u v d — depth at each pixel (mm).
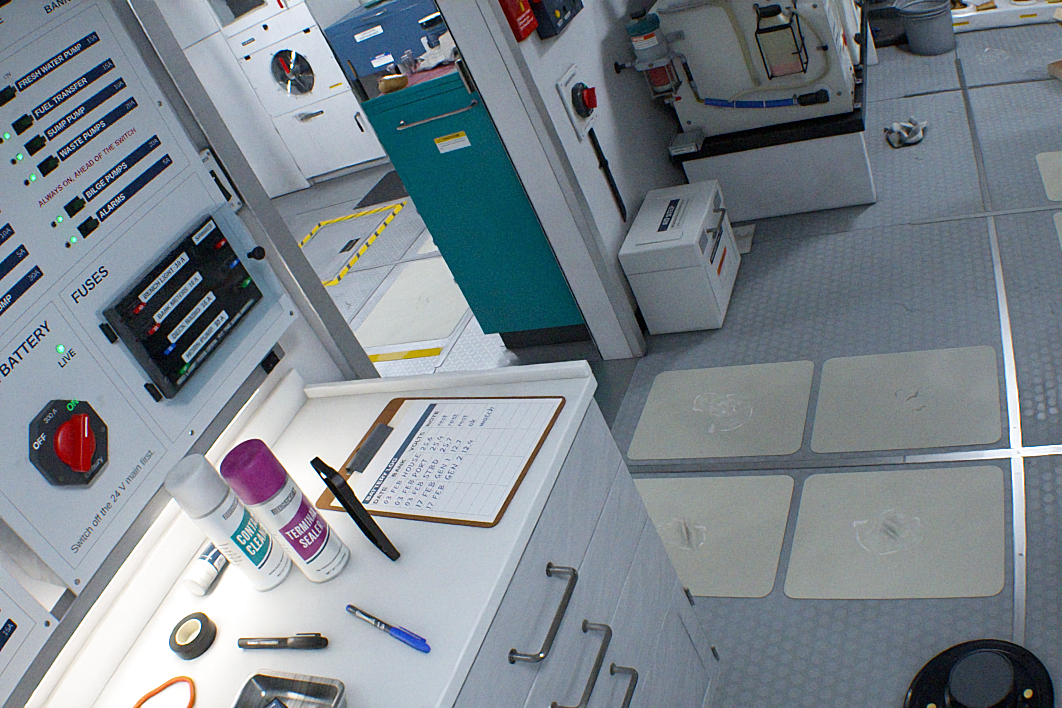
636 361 2611
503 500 1010
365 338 3488
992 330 2060
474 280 2784
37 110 877
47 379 882
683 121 2859
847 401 2099
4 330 836
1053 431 1720
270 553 1041
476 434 1138
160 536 1151
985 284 2210
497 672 923
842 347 2271
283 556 1064
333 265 4313
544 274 2660
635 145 2803
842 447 1986
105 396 950
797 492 1940
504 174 2455
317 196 5449
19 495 835
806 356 2305
